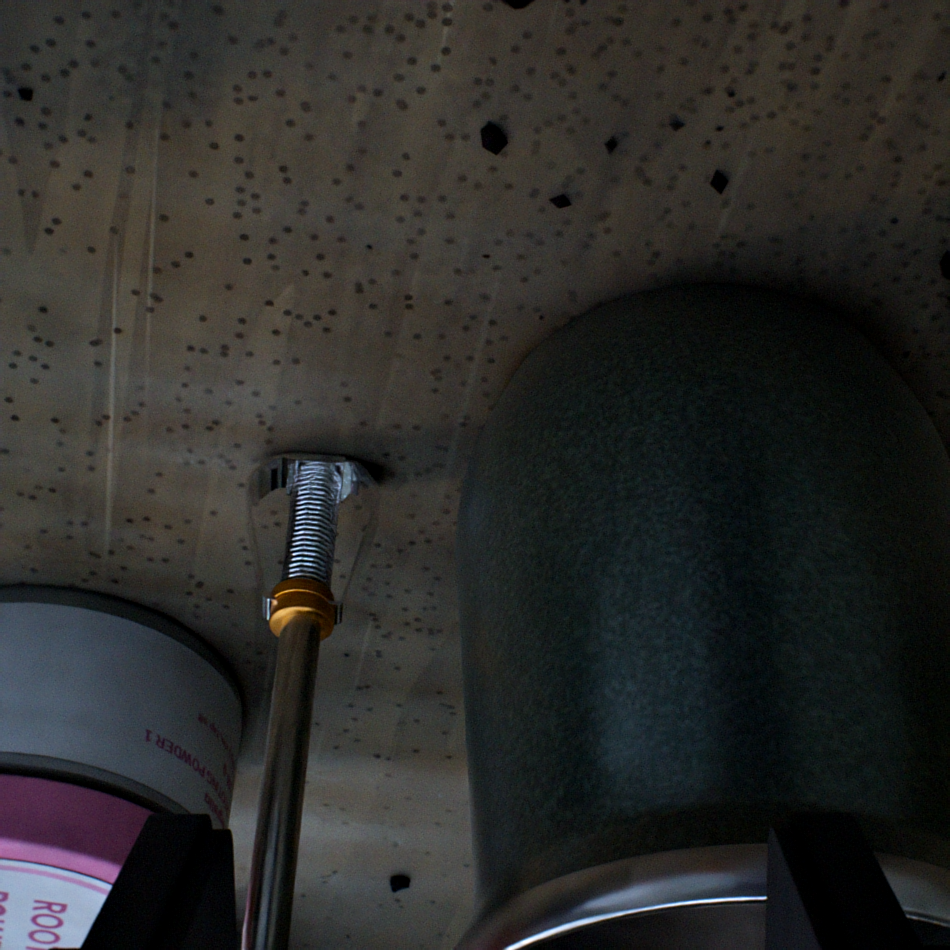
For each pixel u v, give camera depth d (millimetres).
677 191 247
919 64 229
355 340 271
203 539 310
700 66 230
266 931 234
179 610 327
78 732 301
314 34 227
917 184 245
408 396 281
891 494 231
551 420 243
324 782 375
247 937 234
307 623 269
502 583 236
